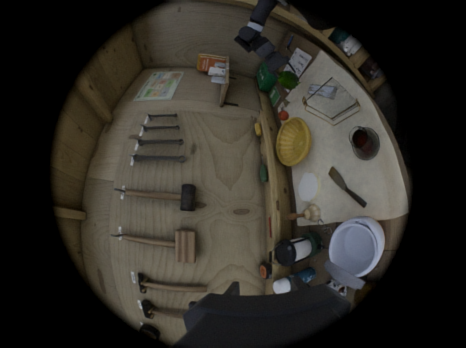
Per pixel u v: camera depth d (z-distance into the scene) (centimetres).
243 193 57.4
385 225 14.1
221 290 40.0
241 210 54.6
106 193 40.5
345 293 16.1
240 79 91.2
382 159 17.6
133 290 28.3
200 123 63.8
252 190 59.0
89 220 32.6
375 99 47.1
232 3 28.5
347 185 30.5
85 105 28.7
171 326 24.9
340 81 27.7
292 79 38.3
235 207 54.4
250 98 84.0
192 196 45.4
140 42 45.3
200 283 39.3
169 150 54.8
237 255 47.5
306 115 50.6
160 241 38.0
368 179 22.6
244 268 46.0
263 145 64.1
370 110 19.3
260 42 30.4
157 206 45.8
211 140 62.0
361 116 23.3
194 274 40.3
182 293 35.3
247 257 48.1
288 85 40.9
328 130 38.8
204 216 49.8
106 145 46.6
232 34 56.1
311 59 38.3
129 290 27.4
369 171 22.4
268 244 50.2
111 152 46.7
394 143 13.0
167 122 59.1
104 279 24.5
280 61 35.7
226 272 43.7
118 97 55.2
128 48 40.3
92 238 30.3
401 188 10.9
